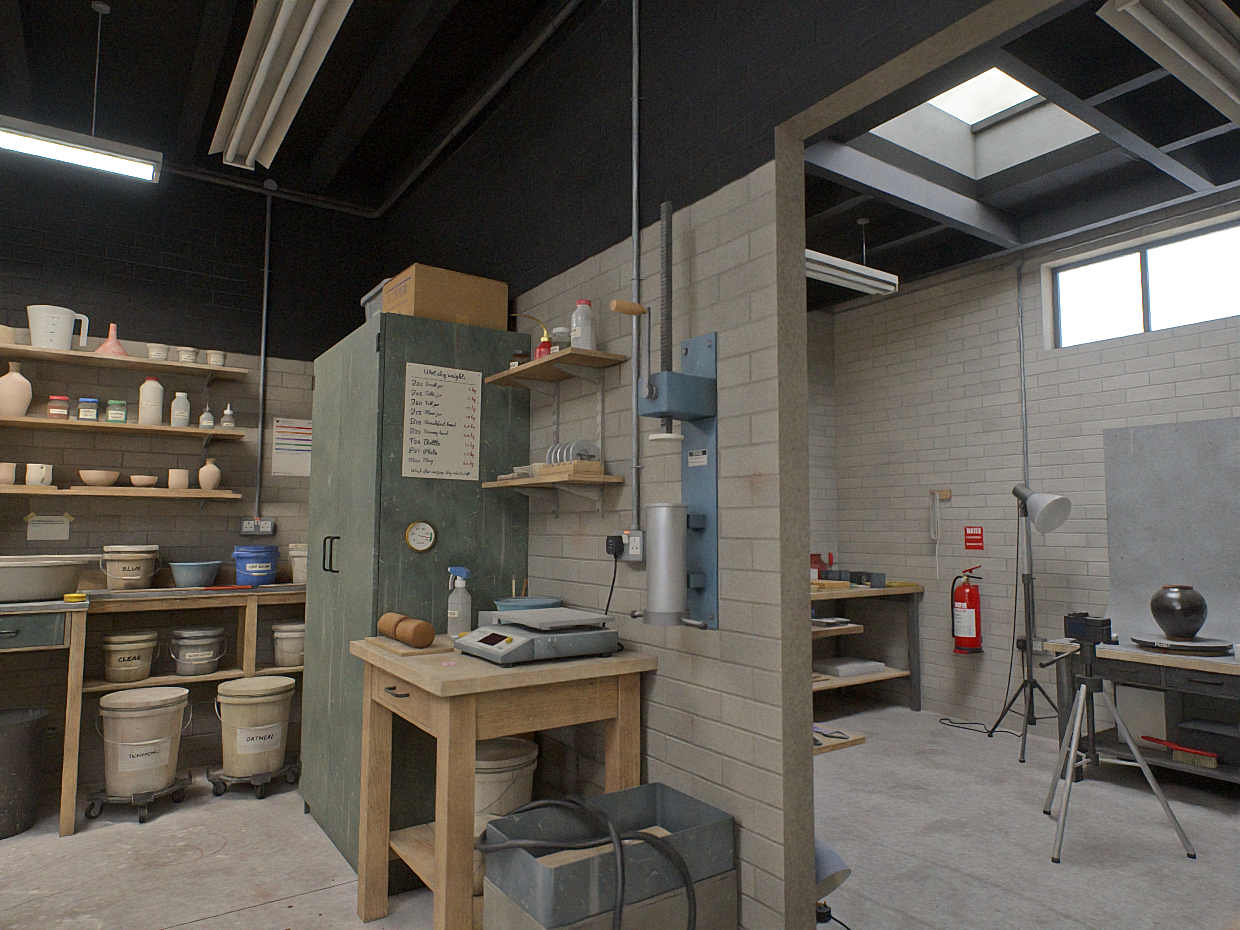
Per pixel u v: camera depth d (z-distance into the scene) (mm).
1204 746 3332
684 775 2005
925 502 4966
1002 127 3810
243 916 2294
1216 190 3449
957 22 1459
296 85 2414
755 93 1906
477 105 3163
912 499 5045
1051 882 2529
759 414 1842
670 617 1862
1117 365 4070
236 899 2398
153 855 2716
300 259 4133
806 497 1827
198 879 2533
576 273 2584
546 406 2712
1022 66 2528
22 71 3085
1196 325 3785
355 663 2561
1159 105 3033
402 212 4133
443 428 2613
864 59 1634
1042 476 4363
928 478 4956
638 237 2275
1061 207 3957
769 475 1805
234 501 3879
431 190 3779
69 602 2924
